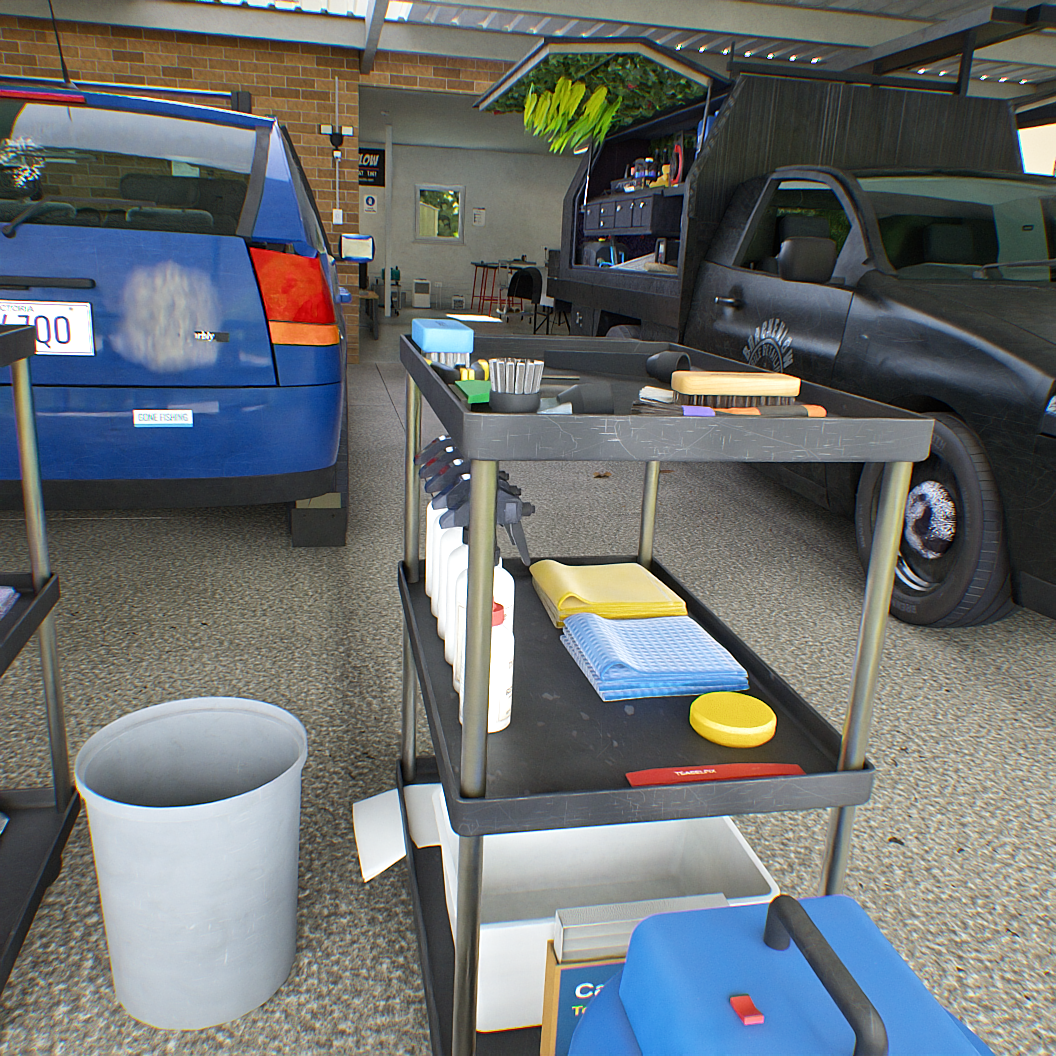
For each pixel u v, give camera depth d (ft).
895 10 19.151
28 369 4.371
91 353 8.231
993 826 6.024
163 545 10.673
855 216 10.773
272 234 8.595
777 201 14.695
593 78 16.290
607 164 22.250
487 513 2.712
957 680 8.161
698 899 3.484
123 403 8.430
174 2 21.192
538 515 12.650
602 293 19.211
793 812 6.069
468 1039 3.238
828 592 10.211
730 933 2.642
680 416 2.715
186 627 8.470
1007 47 20.350
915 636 9.099
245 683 7.459
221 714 4.686
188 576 9.741
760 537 12.140
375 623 8.769
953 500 8.886
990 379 8.112
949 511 8.859
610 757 3.424
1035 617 9.768
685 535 12.065
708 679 3.948
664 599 4.686
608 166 22.268
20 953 4.570
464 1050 3.247
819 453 2.837
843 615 9.556
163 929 3.981
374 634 8.520
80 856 5.300
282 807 4.129
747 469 16.111
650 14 18.687
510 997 3.663
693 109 16.114
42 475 8.463
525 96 17.833
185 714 4.643
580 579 4.926
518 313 46.381
